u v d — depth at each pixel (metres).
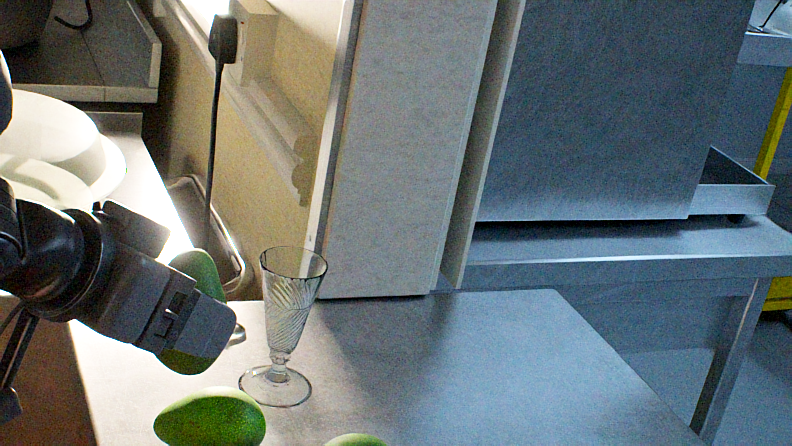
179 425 0.848
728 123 5.191
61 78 1.630
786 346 3.248
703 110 1.437
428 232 1.137
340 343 1.062
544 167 1.384
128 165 1.462
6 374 0.680
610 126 1.392
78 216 0.674
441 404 0.999
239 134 1.383
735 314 1.601
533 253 1.368
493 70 1.115
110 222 0.693
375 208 1.099
